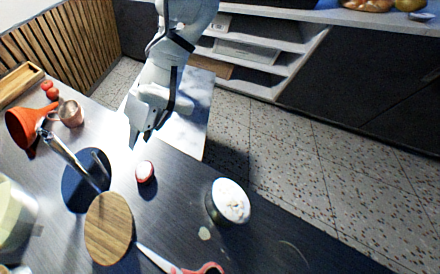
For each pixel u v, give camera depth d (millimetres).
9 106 776
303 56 1090
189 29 280
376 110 1015
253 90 1473
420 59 799
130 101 300
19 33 1012
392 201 937
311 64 1061
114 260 322
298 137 1242
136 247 391
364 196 967
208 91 814
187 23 283
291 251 357
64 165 549
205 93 808
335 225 901
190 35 267
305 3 949
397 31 785
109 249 334
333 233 880
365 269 329
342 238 864
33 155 588
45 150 596
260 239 375
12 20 967
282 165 1128
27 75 917
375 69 908
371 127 1084
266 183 1068
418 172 1012
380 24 802
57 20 1223
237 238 381
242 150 1227
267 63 1310
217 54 1487
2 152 612
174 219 418
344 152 1136
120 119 649
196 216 417
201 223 407
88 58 1632
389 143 1139
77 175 518
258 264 350
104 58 1875
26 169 556
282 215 399
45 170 545
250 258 358
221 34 1342
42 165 559
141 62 2118
